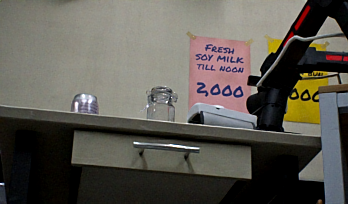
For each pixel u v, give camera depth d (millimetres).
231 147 1554
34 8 2987
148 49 3000
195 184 1591
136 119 1529
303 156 1623
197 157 1531
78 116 1509
